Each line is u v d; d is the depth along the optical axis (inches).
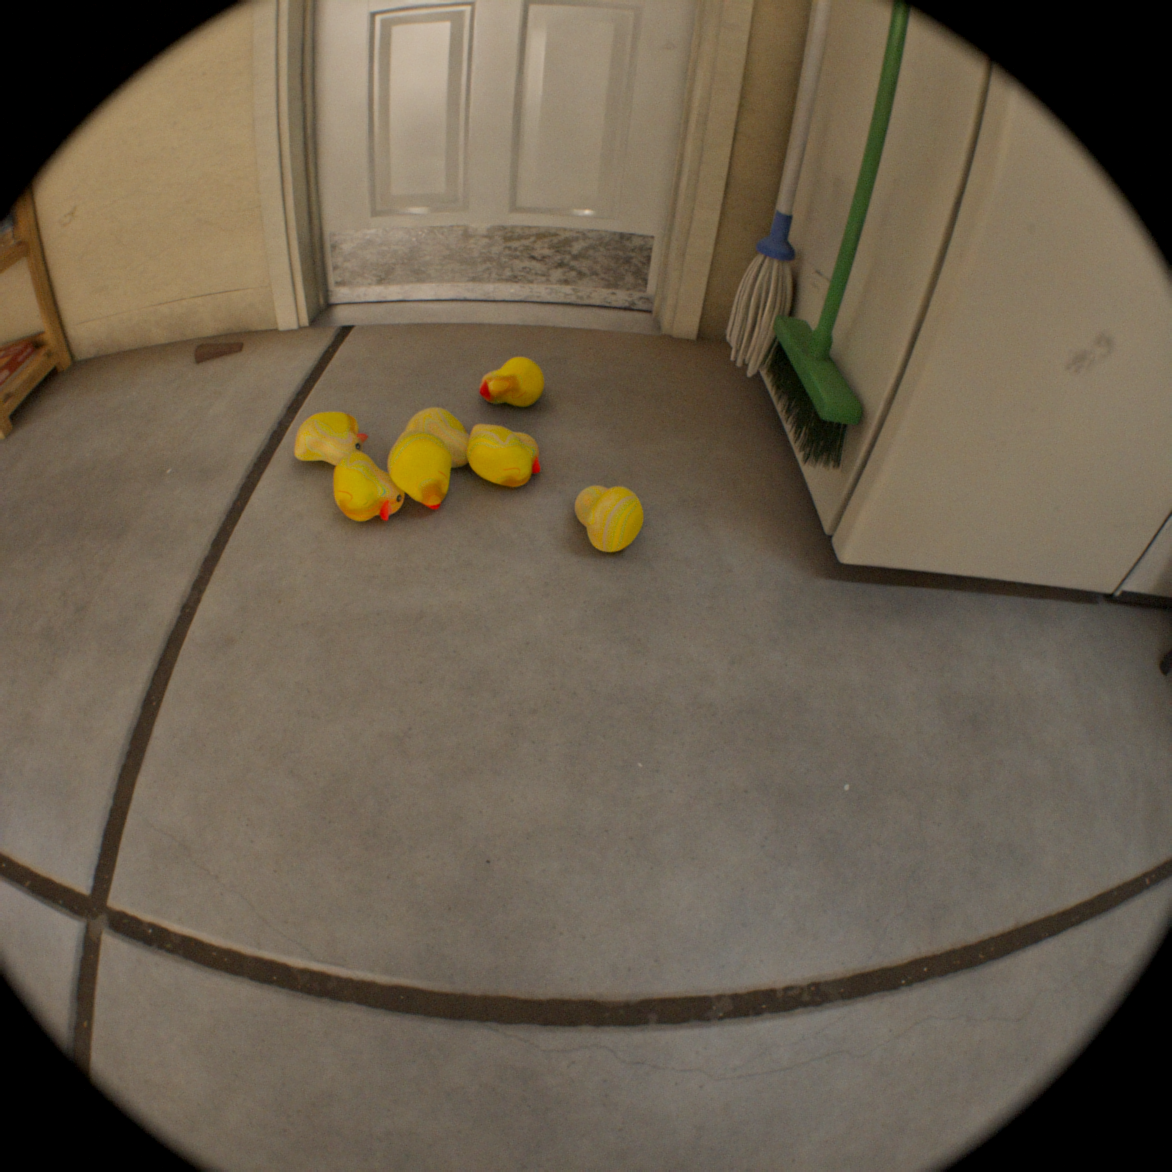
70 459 37.34
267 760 24.49
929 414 24.35
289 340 48.62
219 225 40.94
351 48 32.39
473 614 30.58
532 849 23.33
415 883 21.93
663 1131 15.79
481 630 30.00
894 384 26.02
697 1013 19.35
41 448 38.44
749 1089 16.89
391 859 22.45
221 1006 17.06
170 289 45.10
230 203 39.43
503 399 40.56
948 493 27.90
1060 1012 16.84
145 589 29.77
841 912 21.82
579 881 22.59
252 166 37.01
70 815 20.67
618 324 52.19
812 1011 19.05
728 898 22.33
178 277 44.27
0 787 20.31
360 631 29.38
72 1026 14.07
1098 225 14.62
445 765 25.37
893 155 21.67
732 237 44.17
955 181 17.40
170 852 20.89
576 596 31.78
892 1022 18.29
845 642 31.10
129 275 42.75
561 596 31.71
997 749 27.04
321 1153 13.70
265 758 24.54
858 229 24.23
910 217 21.69
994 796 25.23
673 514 36.29
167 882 19.98
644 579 32.85
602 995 19.65
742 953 20.79
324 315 51.57
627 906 22.01
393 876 22.00
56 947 16.24
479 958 20.23
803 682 29.32
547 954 20.56
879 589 33.83
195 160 35.12
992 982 18.80
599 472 38.25
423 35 32.41
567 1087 17.01
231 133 33.94
